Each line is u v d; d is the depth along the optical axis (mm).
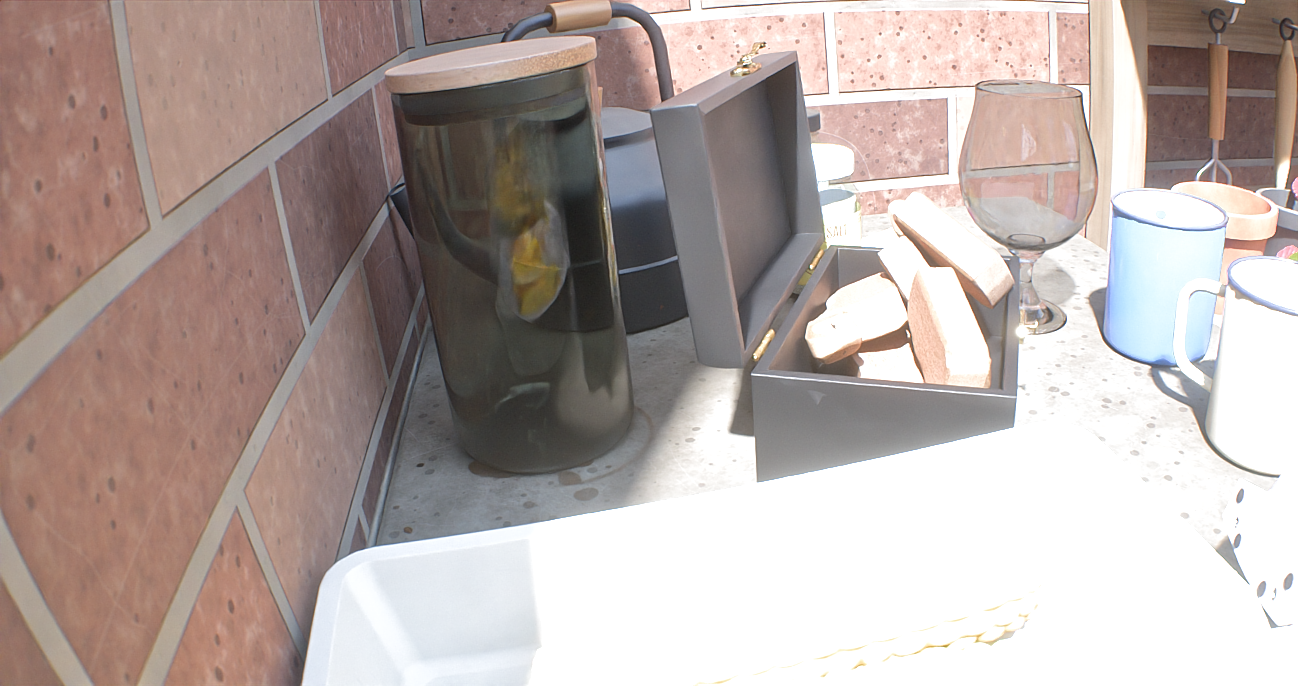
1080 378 485
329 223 414
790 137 527
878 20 730
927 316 424
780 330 444
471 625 325
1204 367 478
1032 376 494
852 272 549
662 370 549
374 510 431
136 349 202
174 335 228
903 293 478
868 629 279
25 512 139
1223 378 382
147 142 216
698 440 471
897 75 754
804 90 751
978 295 459
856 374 476
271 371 309
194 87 251
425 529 417
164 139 228
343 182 448
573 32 705
